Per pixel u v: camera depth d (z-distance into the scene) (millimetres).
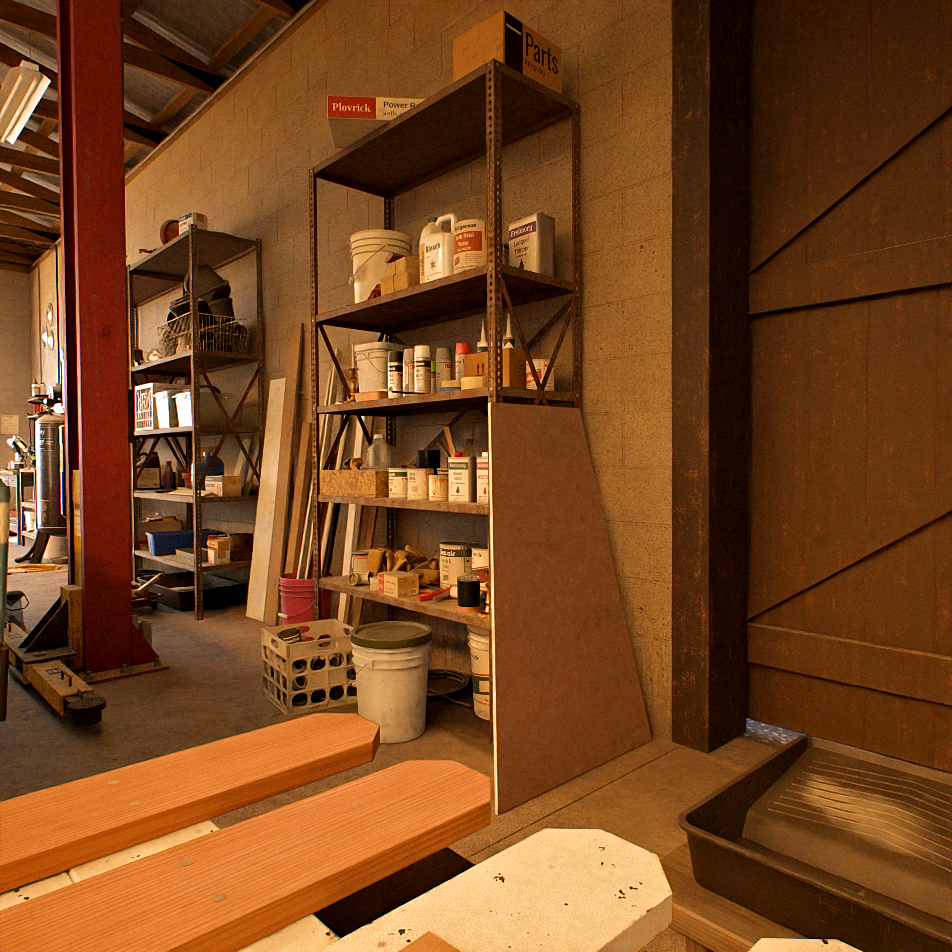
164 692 3017
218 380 5218
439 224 2777
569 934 337
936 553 2141
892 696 2237
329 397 3917
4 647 1498
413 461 3480
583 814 1962
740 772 2218
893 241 2208
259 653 3617
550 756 2139
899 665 2187
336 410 3144
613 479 2631
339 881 390
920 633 2176
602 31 2626
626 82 2551
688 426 2384
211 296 4517
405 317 3304
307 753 547
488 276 2410
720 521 2390
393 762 2306
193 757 541
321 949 328
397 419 3608
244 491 4647
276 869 392
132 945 331
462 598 2579
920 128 2128
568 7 2740
